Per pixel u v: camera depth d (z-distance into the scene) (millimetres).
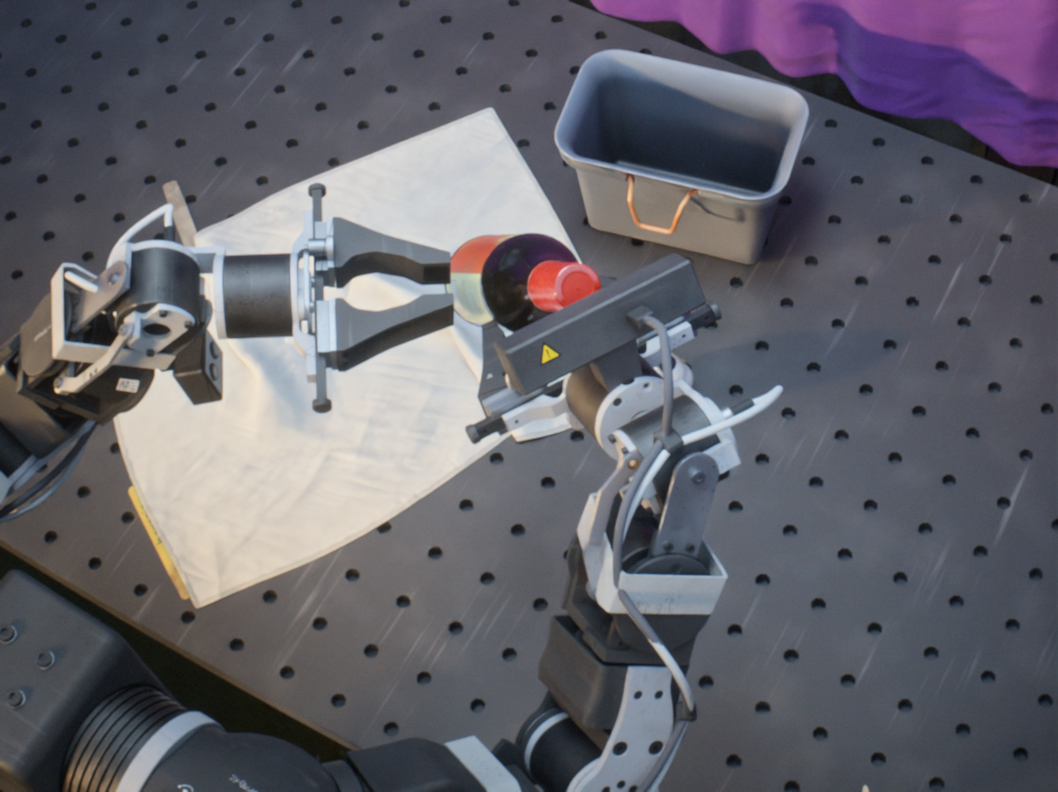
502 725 1491
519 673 1521
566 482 1638
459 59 1953
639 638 1085
